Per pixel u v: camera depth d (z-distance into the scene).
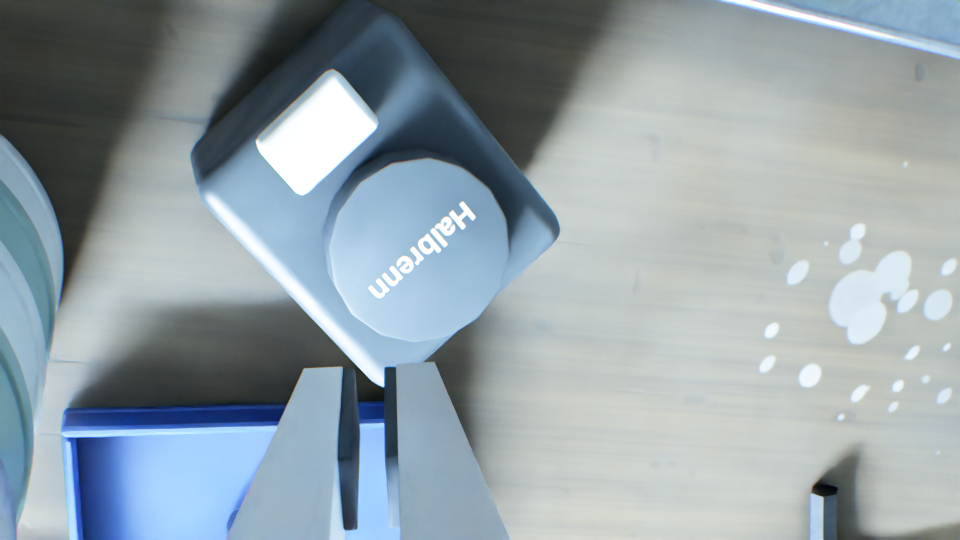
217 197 0.296
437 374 0.209
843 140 0.376
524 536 0.408
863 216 0.388
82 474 0.364
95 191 0.337
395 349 0.320
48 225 0.326
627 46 0.351
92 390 0.358
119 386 0.359
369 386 0.376
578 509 0.408
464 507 0.168
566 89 0.353
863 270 0.395
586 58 0.350
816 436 0.417
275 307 0.360
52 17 0.317
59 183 0.334
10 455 0.207
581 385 0.391
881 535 0.439
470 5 0.338
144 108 0.331
